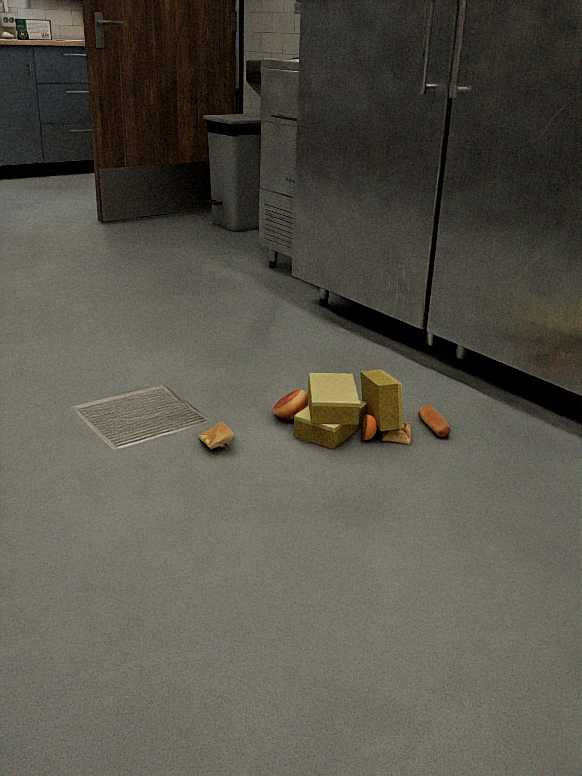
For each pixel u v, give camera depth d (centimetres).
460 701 127.4
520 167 208.4
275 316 297.6
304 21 264.9
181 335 275.7
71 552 160.1
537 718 124.8
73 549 161.0
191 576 154.3
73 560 157.7
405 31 229.9
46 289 318.5
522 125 205.0
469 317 235.1
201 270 351.2
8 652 134.0
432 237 240.8
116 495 180.1
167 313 296.6
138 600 147.3
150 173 433.4
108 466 191.9
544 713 125.7
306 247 292.7
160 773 113.2
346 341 275.8
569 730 122.8
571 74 190.5
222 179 415.9
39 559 157.6
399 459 199.9
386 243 257.0
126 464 193.0
